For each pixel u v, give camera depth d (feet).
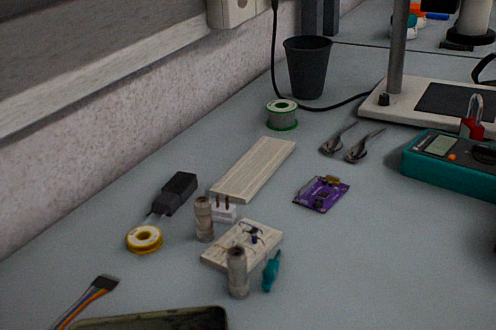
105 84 2.056
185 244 1.941
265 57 3.549
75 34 1.869
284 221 2.036
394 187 2.210
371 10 4.827
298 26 3.936
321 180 2.267
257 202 2.160
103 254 1.912
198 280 1.767
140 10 2.147
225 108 3.020
